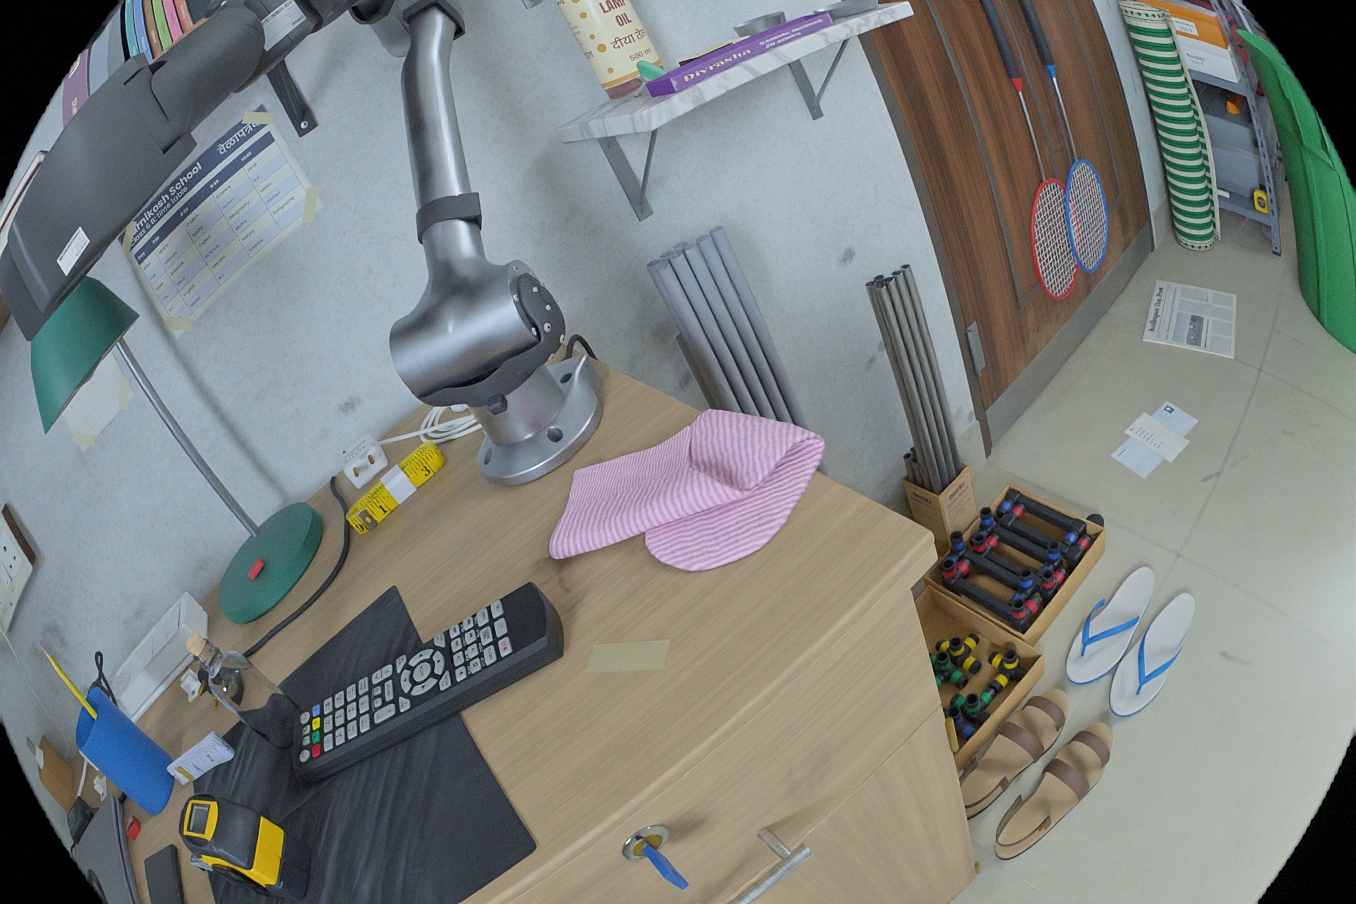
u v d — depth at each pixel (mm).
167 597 641
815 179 928
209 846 261
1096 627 972
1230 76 1068
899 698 408
